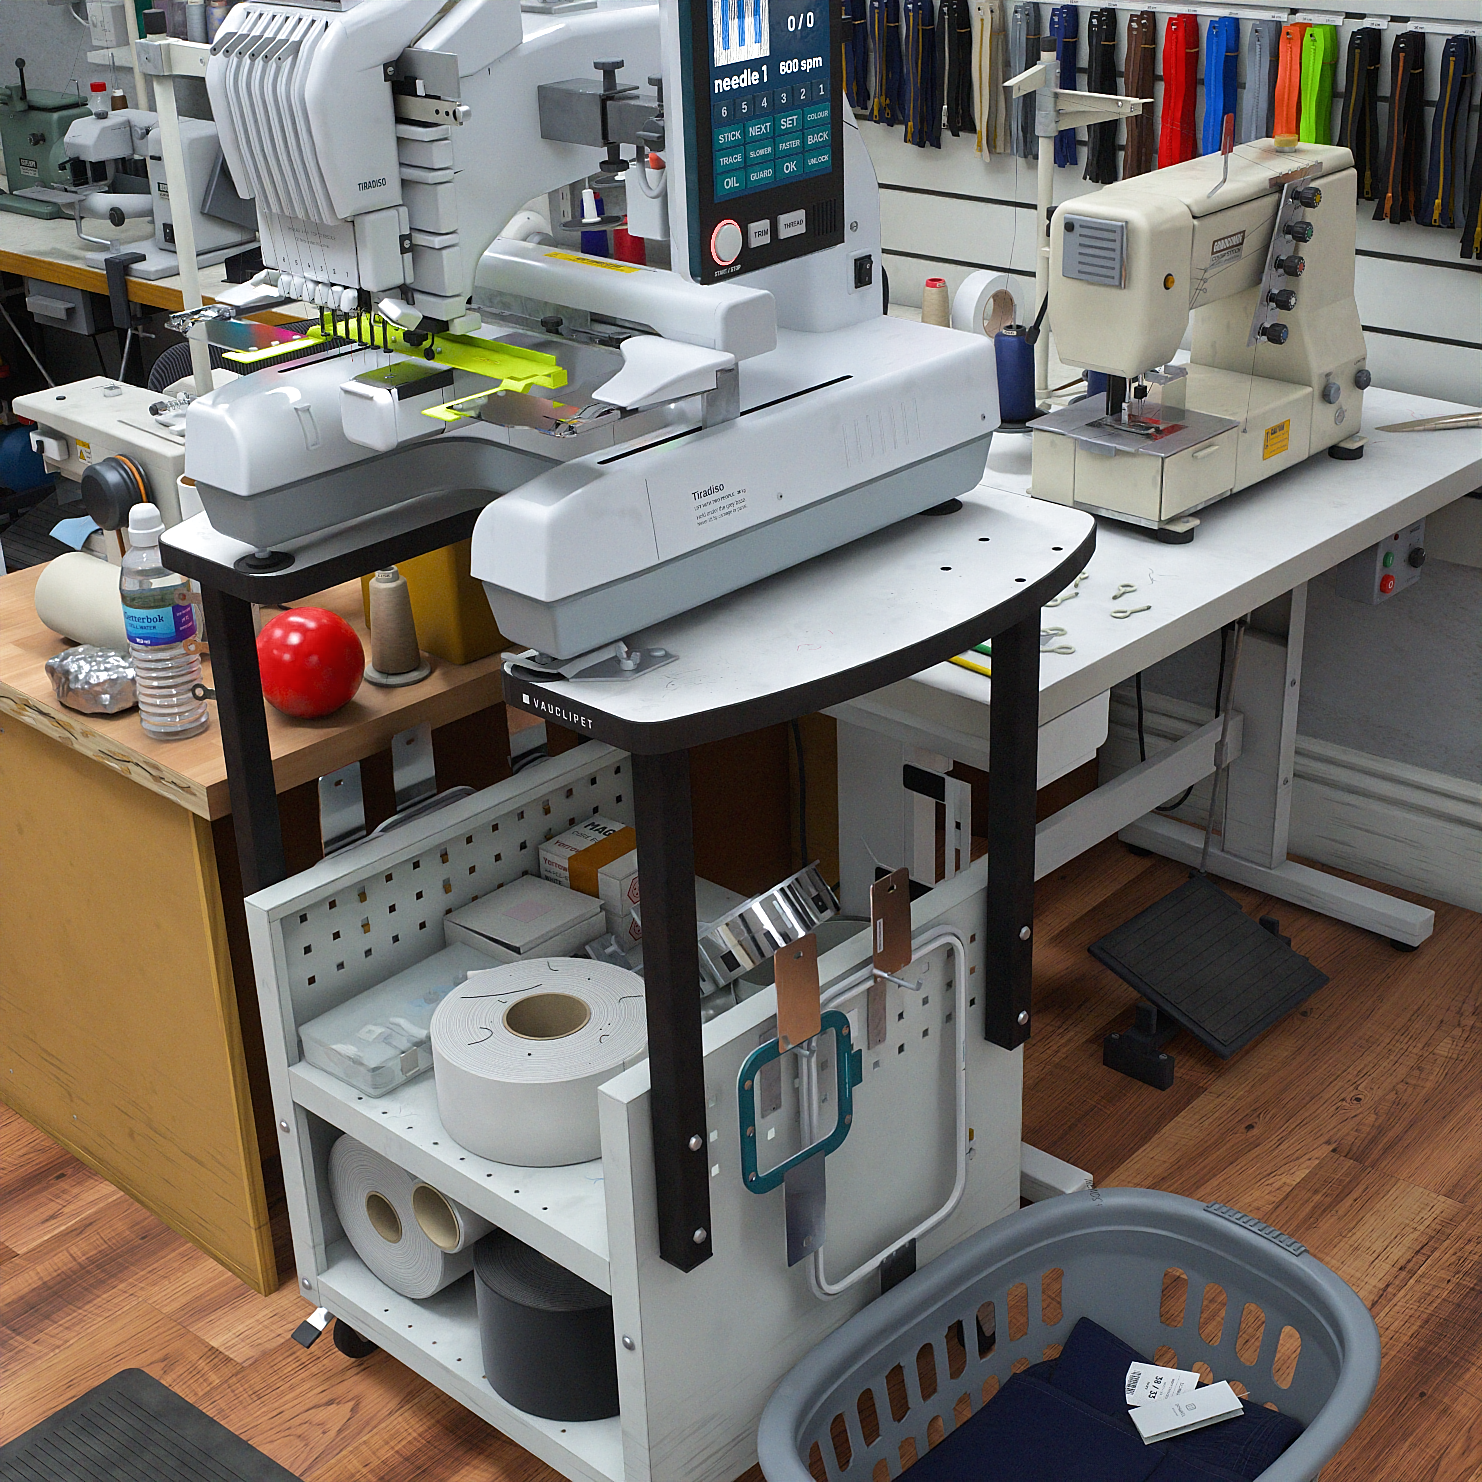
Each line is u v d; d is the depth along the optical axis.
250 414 2.063
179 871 2.528
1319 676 3.517
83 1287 2.767
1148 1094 3.056
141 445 2.696
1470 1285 2.684
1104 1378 2.383
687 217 1.732
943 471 2.134
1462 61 2.979
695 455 1.890
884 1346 2.282
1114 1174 2.900
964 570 2.070
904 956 2.215
